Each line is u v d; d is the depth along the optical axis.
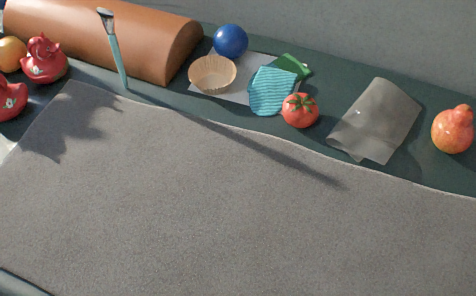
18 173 0.694
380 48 0.836
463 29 0.731
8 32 0.883
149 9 0.829
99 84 0.810
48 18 0.837
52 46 0.772
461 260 0.603
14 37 0.804
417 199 0.661
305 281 0.594
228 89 0.797
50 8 0.839
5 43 0.788
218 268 0.606
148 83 0.809
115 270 0.604
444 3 0.710
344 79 0.810
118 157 0.711
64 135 0.738
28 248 0.620
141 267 0.607
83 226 0.641
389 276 0.594
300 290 0.587
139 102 0.776
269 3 0.855
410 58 0.825
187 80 0.812
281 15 0.867
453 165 0.701
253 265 0.608
